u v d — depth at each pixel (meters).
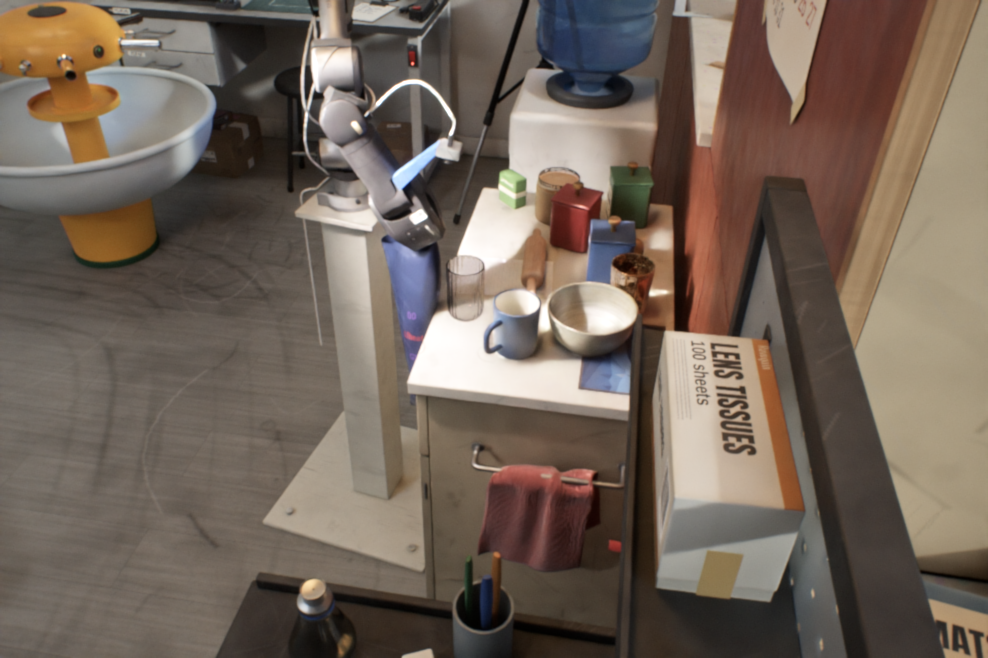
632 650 0.364
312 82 3.297
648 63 3.495
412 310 1.432
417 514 2.115
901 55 0.492
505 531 1.372
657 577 0.386
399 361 2.632
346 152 1.263
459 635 0.821
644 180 1.644
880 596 0.289
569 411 1.274
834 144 0.619
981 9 0.439
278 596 0.929
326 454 2.280
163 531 2.073
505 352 1.336
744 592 0.383
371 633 0.893
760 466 0.365
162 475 2.224
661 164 2.888
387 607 0.920
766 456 0.370
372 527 2.079
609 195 1.689
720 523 0.356
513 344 1.320
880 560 0.301
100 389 2.499
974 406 0.590
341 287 1.774
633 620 0.376
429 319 1.439
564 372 1.321
